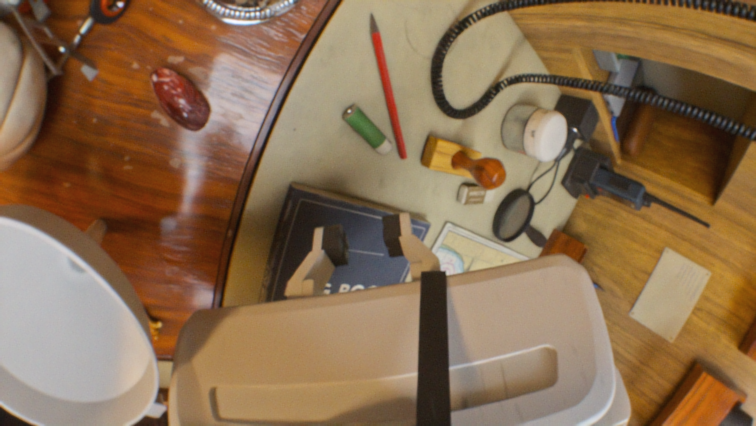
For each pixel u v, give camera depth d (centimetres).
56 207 7.6
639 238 49.3
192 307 18.0
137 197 12.4
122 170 11.0
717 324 36.4
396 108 22.9
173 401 7.5
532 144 30.3
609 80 33.8
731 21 10.2
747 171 23.1
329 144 21.0
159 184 13.3
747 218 32.0
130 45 8.2
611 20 18.4
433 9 20.4
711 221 40.3
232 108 14.9
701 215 41.7
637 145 45.4
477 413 8.6
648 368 42.9
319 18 15.6
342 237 15.1
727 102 32.4
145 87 10.2
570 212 58.8
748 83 13.5
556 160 38.9
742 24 9.6
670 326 42.0
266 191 19.2
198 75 12.3
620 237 51.8
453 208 33.9
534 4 17.8
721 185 36.5
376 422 8.4
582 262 56.0
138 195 12.4
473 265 41.6
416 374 9.6
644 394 42.0
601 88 21.2
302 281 12.6
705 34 12.9
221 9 10.9
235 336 10.1
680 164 43.6
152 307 15.3
